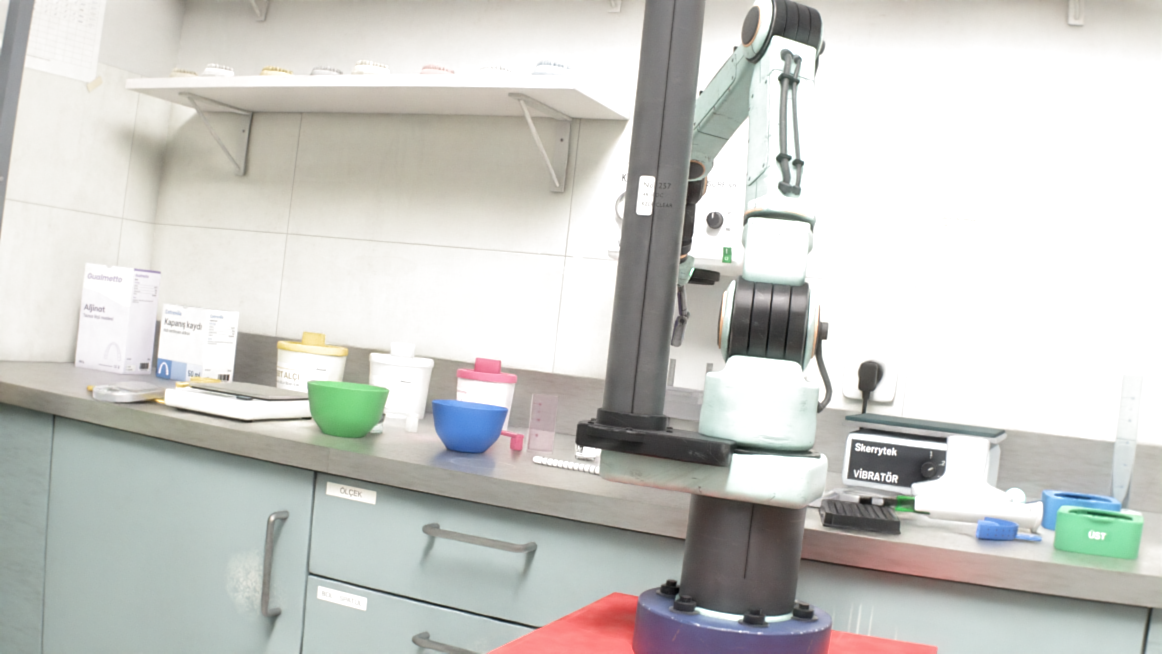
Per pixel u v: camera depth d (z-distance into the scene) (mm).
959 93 1794
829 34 1882
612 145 2022
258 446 1506
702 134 1226
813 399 977
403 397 1950
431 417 2038
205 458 1561
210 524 1553
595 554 1332
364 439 1593
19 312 2102
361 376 2176
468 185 2129
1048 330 1724
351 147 2234
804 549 1222
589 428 977
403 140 2189
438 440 1690
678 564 1292
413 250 2167
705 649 925
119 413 1609
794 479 931
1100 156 1703
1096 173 1705
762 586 955
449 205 2142
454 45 2157
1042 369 1724
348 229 2226
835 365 1853
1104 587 1098
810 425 975
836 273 1860
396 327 2173
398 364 1943
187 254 2385
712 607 960
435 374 2114
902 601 1193
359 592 1453
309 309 2253
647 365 981
